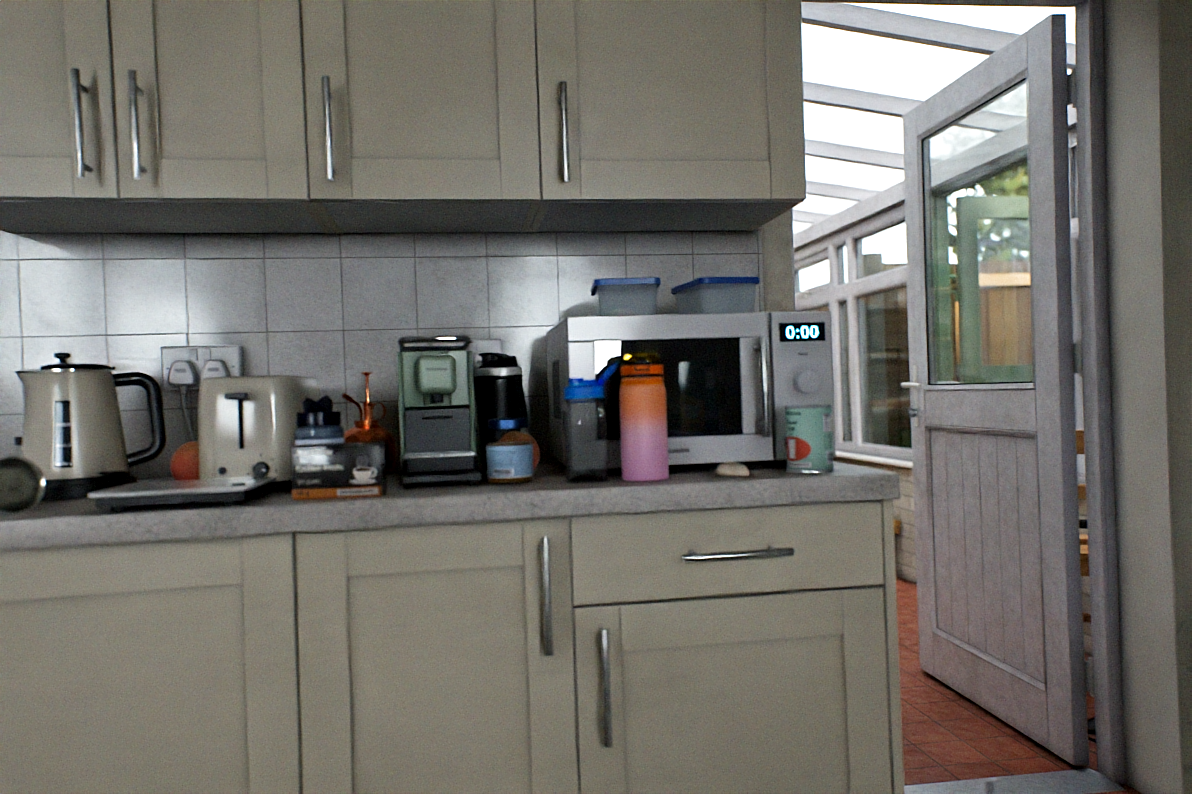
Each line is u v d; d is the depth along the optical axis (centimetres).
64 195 147.4
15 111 147.0
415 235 186.7
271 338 182.3
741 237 197.5
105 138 148.3
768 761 139.9
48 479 146.0
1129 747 231.0
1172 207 214.3
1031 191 249.2
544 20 159.3
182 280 179.7
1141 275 220.4
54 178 147.2
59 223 166.7
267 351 182.2
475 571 132.9
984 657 281.9
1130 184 223.1
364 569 129.7
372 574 129.9
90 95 148.0
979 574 284.5
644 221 182.2
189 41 150.9
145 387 158.2
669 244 195.0
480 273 188.7
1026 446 257.1
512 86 158.5
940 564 308.9
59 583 123.6
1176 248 214.5
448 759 132.4
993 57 265.7
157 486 131.5
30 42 147.3
